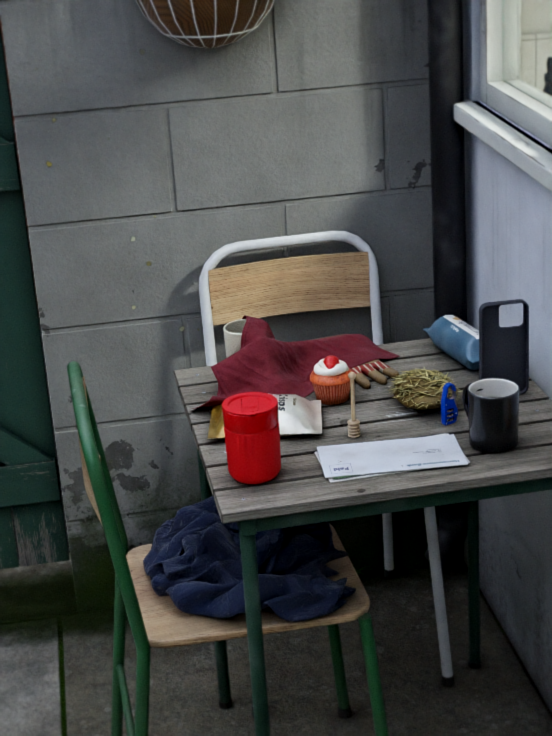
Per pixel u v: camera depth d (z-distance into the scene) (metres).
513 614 3.012
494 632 3.099
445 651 2.898
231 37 2.799
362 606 2.361
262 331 2.551
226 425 2.175
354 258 3.033
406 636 3.106
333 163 2.999
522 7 2.650
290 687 2.956
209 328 3.007
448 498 2.197
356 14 2.897
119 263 3.004
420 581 3.316
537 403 2.420
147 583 2.473
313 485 2.187
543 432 2.312
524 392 2.455
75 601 3.323
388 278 3.109
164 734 2.834
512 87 2.754
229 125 2.937
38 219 2.944
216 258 2.976
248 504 2.142
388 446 2.287
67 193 2.934
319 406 2.434
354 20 2.901
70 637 3.186
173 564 2.391
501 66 2.811
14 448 3.257
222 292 3.003
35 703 2.958
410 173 3.033
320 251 3.063
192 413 2.471
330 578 2.451
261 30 2.878
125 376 3.095
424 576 3.335
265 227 3.026
